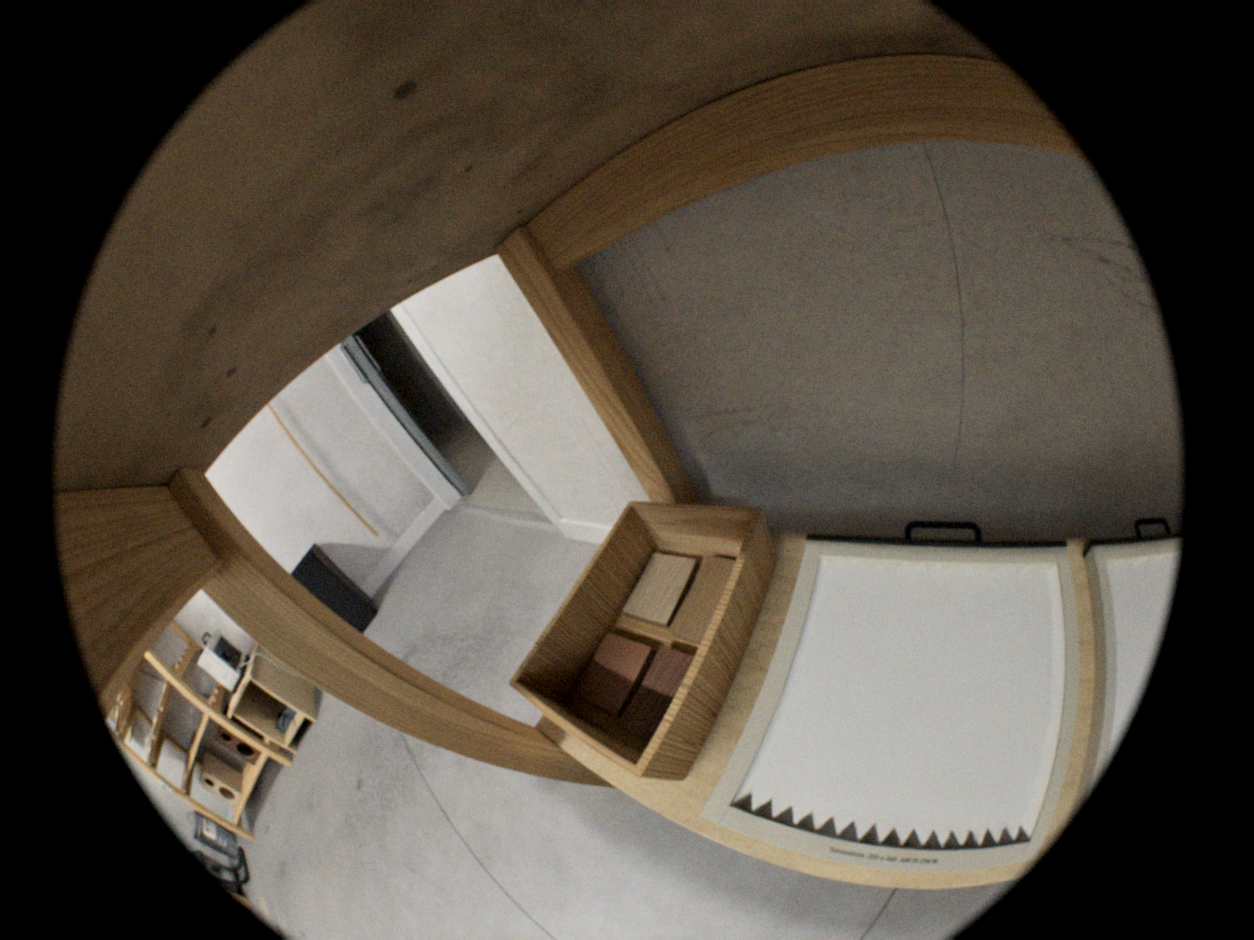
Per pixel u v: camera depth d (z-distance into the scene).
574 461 0.756
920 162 0.118
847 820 0.139
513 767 0.295
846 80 0.081
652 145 0.198
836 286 0.258
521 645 0.833
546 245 0.326
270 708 0.859
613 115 0.138
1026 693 0.101
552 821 0.417
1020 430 0.199
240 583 0.132
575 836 0.380
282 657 0.148
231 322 0.077
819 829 0.146
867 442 0.356
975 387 0.220
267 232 0.057
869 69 0.061
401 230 0.150
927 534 0.378
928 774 0.124
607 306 0.423
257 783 0.599
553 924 0.216
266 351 0.132
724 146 0.175
